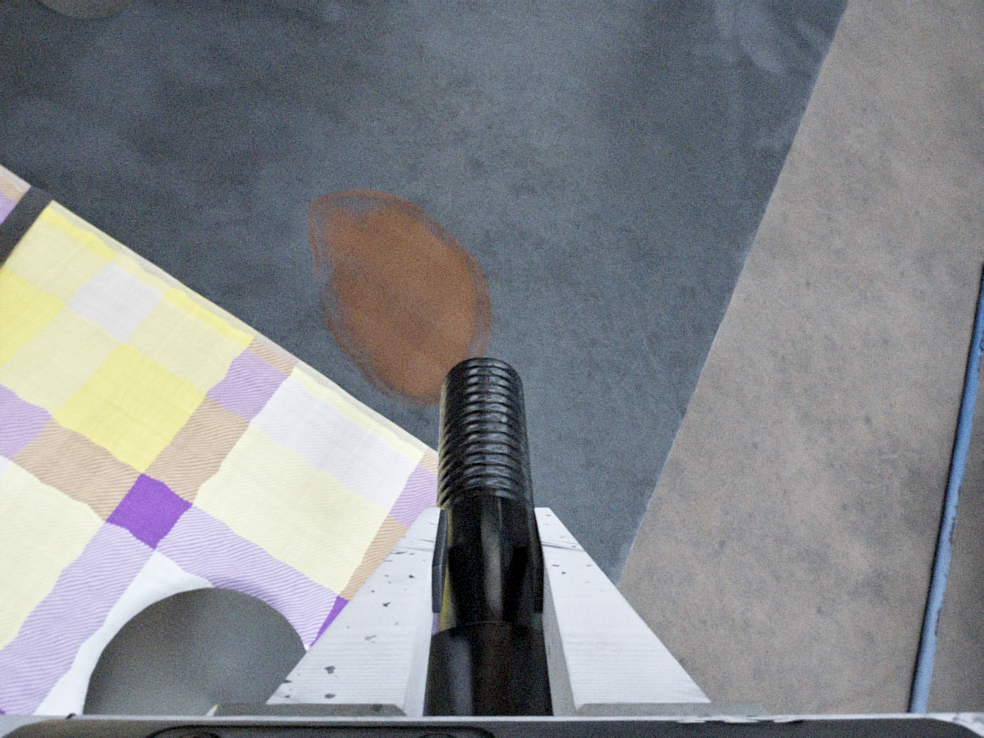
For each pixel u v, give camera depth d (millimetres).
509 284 383
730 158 479
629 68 476
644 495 367
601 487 360
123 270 314
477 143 409
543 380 370
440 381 349
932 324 1771
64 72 339
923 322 1762
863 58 2081
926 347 1733
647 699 109
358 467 319
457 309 366
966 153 2094
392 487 322
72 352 295
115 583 272
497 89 429
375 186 376
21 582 262
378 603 140
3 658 251
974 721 82
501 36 445
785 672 1294
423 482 328
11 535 266
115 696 251
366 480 319
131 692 253
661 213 439
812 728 55
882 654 1380
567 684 117
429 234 376
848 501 1483
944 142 2074
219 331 318
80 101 336
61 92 335
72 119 332
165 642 262
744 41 530
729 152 481
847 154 1893
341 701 108
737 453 1428
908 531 1511
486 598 180
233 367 315
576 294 396
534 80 442
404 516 320
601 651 123
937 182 1991
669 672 116
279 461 308
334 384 328
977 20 2408
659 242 430
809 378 1565
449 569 191
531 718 83
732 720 56
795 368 1561
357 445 323
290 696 109
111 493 281
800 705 1281
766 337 1563
